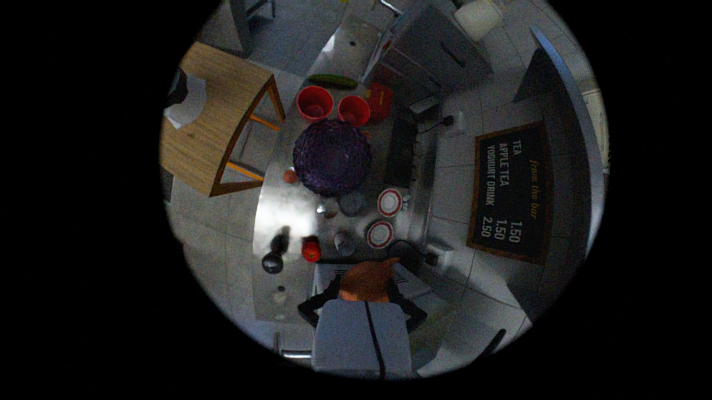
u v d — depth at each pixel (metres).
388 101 0.521
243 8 0.495
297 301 0.314
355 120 0.516
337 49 0.518
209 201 0.691
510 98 0.356
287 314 0.279
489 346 0.092
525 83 0.259
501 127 0.374
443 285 0.363
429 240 0.490
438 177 0.557
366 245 0.479
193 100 0.193
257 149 0.983
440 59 0.375
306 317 0.097
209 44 0.607
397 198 0.560
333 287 0.154
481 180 0.385
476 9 0.223
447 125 0.509
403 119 0.644
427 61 0.395
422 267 0.465
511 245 0.248
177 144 0.183
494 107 0.408
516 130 0.316
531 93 0.277
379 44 0.533
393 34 0.408
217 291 0.492
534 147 0.266
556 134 0.222
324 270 0.338
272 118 1.072
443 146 0.580
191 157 0.215
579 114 0.092
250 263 0.780
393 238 0.539
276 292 0.289
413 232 0.553
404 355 0.057
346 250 0.405
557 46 0.194
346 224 0.456
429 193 0.551
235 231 0.778
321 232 0.411
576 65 0.105
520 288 0.177
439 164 0.573
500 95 0.391
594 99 0.074
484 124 0.432
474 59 0.336
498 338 0.103
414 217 0.578
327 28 1.426
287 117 0.402
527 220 0.237
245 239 0.811
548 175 0.219
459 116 0.482
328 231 0.422
